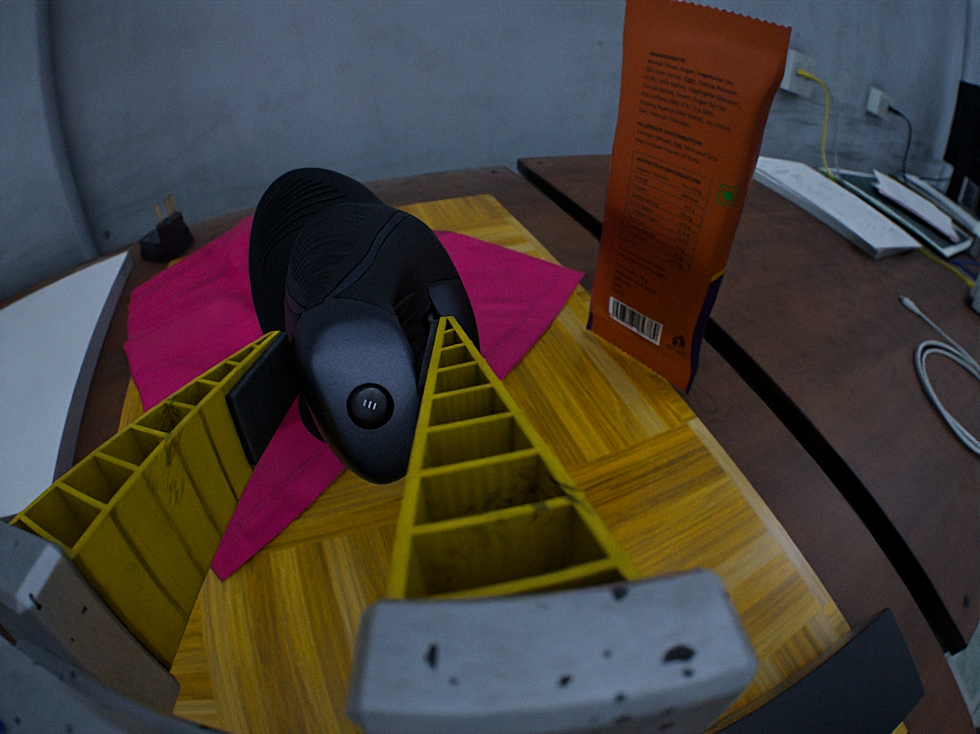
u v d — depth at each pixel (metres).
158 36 0.306
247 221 0.369
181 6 0.296
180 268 0.334
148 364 0.242
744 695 0.124
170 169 0.416
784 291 0.341
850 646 0.110
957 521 0.163
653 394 0.246
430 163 0.556
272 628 0.144
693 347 0.220
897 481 0.194
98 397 0.225
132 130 0.361
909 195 0.681
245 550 0.166
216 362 0.243
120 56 0.295
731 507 0.191
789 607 0.150
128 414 0.216
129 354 0.239
